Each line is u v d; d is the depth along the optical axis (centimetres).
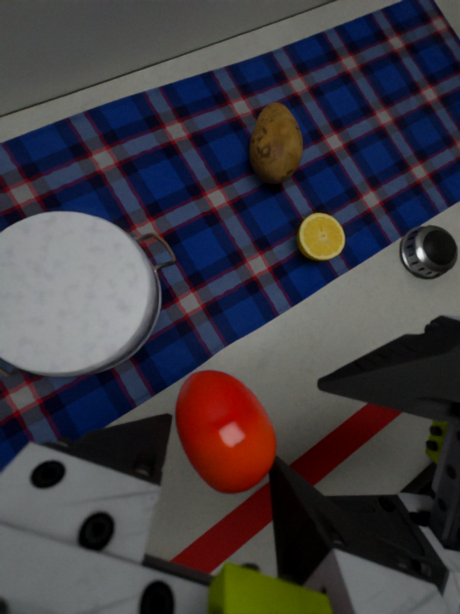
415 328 38.4
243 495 31.6
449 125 44.7
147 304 26.6
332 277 37.4
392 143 42.3
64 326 25.0
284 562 10.8
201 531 30.3
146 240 33.9
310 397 34.5
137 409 31.1
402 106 43.7
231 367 33.5
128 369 31.4
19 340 24.2
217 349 33.4
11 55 28.8
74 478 7.3
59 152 33.8
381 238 39.5
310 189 38.8
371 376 12.0
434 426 15.5
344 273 37.8
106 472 7.9
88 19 29.6
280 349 34.8
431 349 11.4
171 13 33.3
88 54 32.4
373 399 12.2
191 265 34.4
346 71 42.9
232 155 37.6
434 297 39.7
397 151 42.3
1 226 31.4
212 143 37.3
